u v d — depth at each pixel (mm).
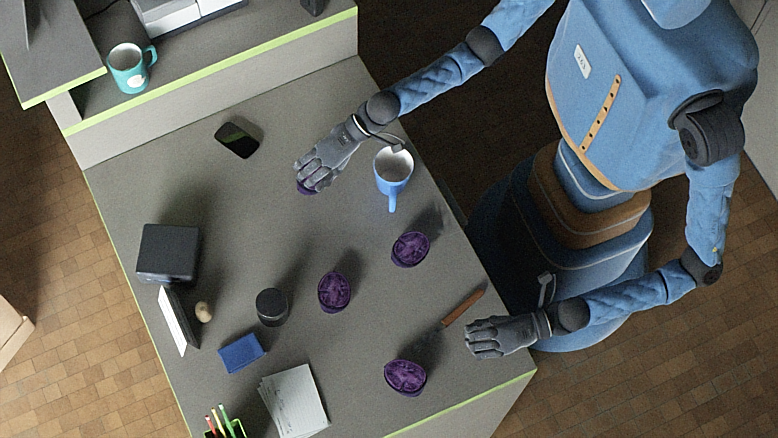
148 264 2112
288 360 2033
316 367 2014
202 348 2085
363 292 2040
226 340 2078
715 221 1601
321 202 2126
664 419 2502
